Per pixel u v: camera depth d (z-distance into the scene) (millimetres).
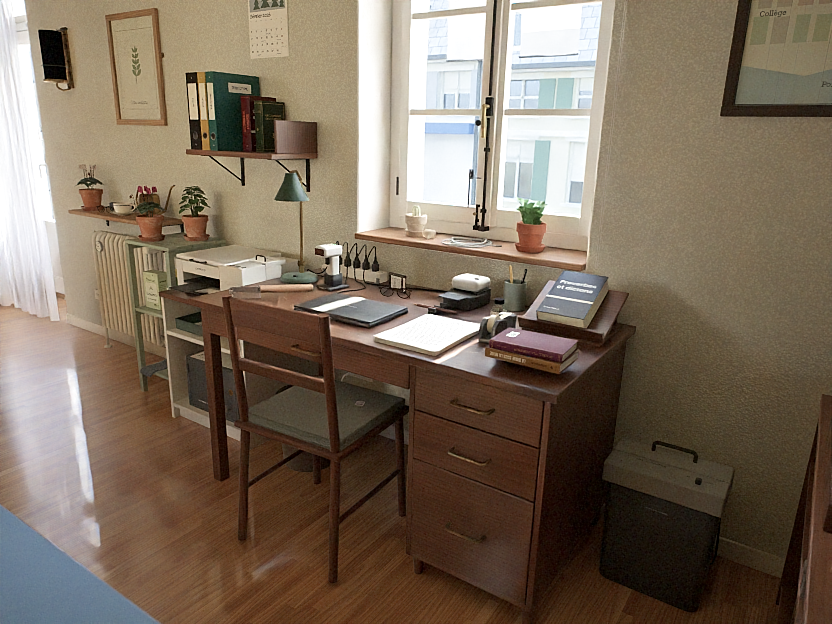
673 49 1783
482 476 1644
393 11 2525
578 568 1952
